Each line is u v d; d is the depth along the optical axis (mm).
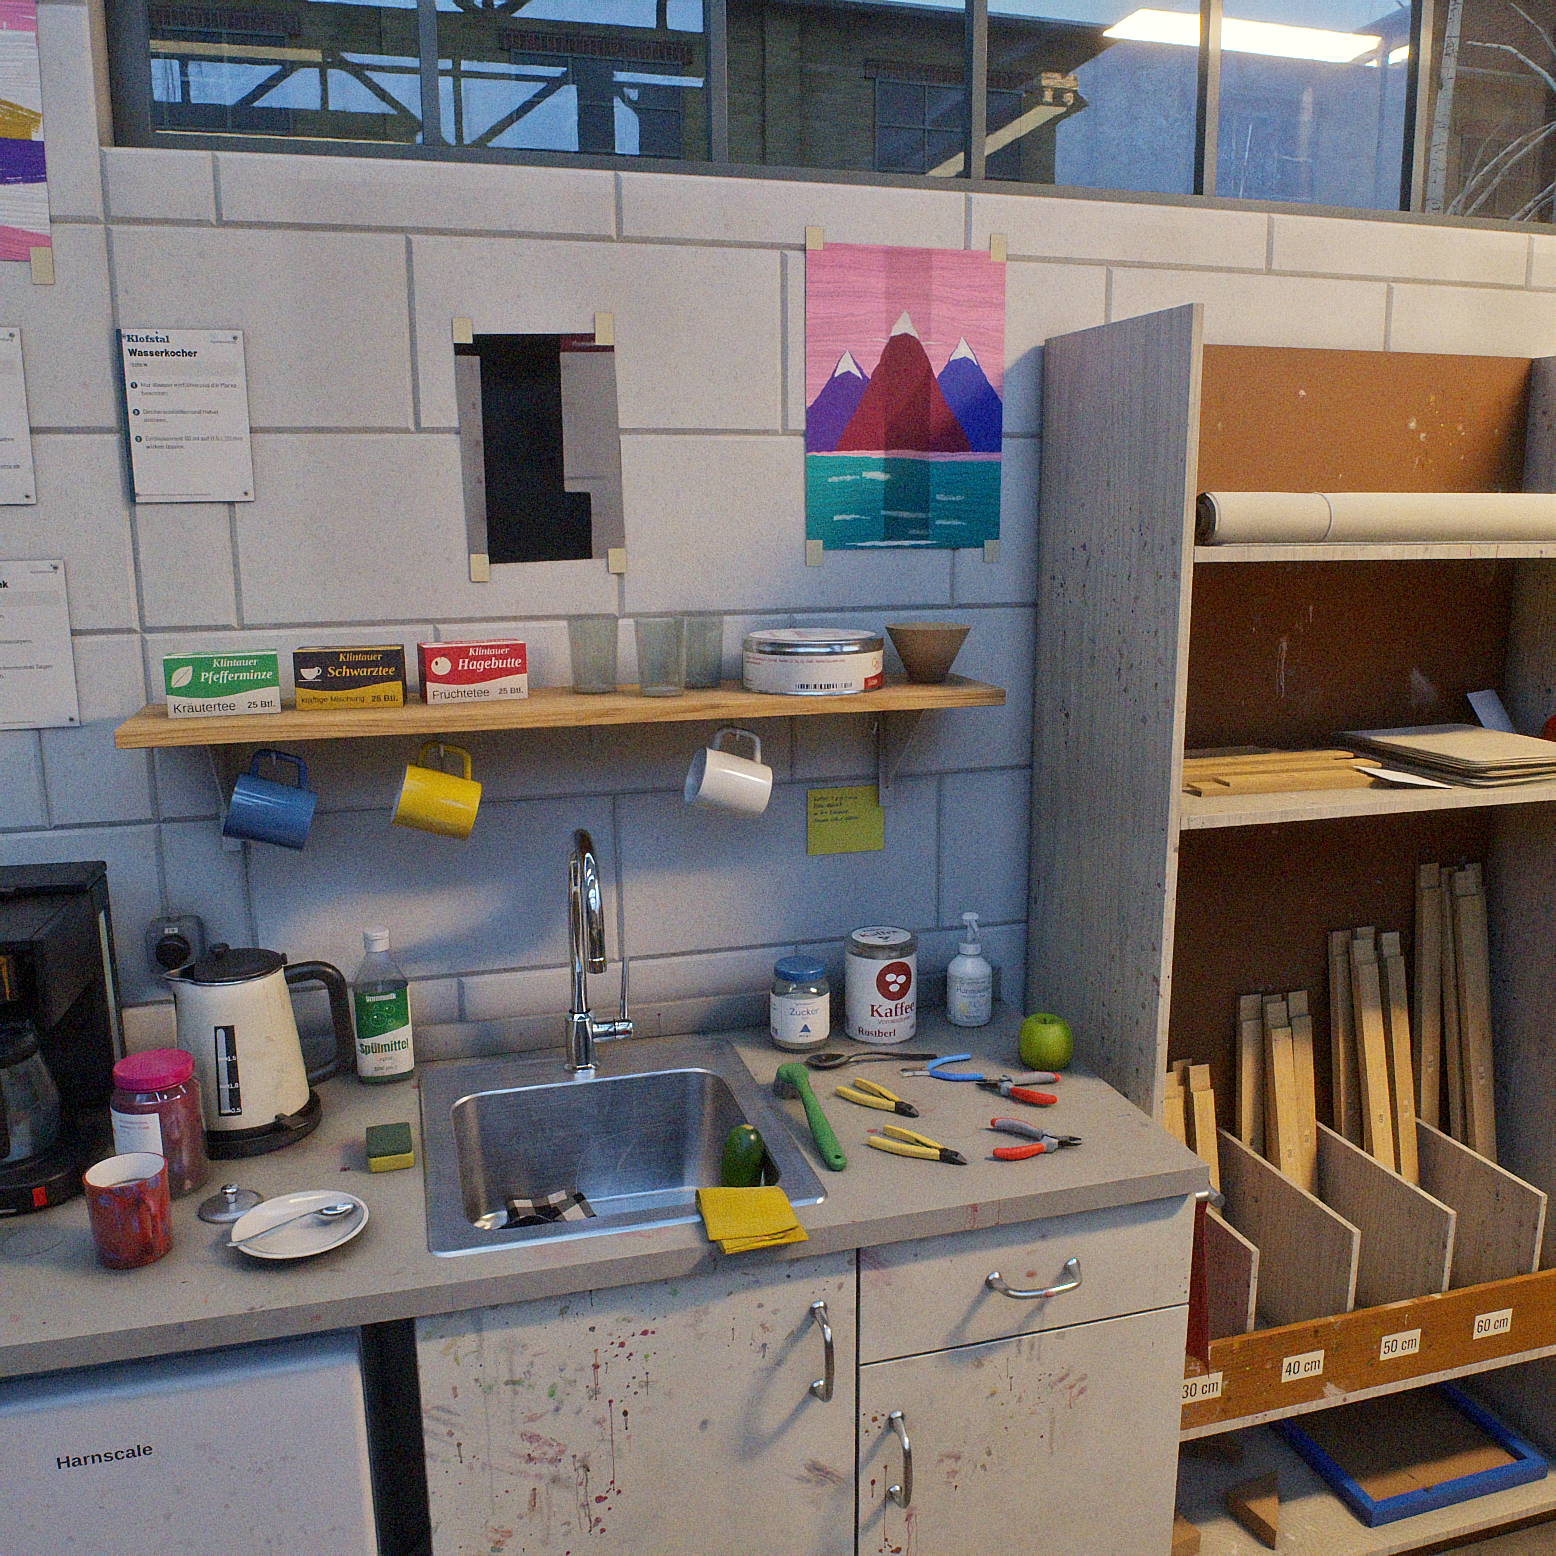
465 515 1814
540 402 1811
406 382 1762
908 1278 1534
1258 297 2072
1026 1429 1621
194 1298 1333
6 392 1633
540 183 1760
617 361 1829
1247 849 2228
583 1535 1482
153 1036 1827
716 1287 1469
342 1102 1779
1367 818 2283
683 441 1874
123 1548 1351
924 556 2002
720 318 1856
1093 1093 1796
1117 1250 1607
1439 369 2159
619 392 1838
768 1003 2036
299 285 1705
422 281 1743
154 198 1641
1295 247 2074
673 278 1829
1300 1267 2101
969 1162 1610
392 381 1757
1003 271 1952
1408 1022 2391
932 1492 1600
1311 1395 1992
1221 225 2033
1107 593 1849
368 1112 1750
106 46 1688
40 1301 1325
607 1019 1881
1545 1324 2102
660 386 1851
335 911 1864
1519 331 2214
